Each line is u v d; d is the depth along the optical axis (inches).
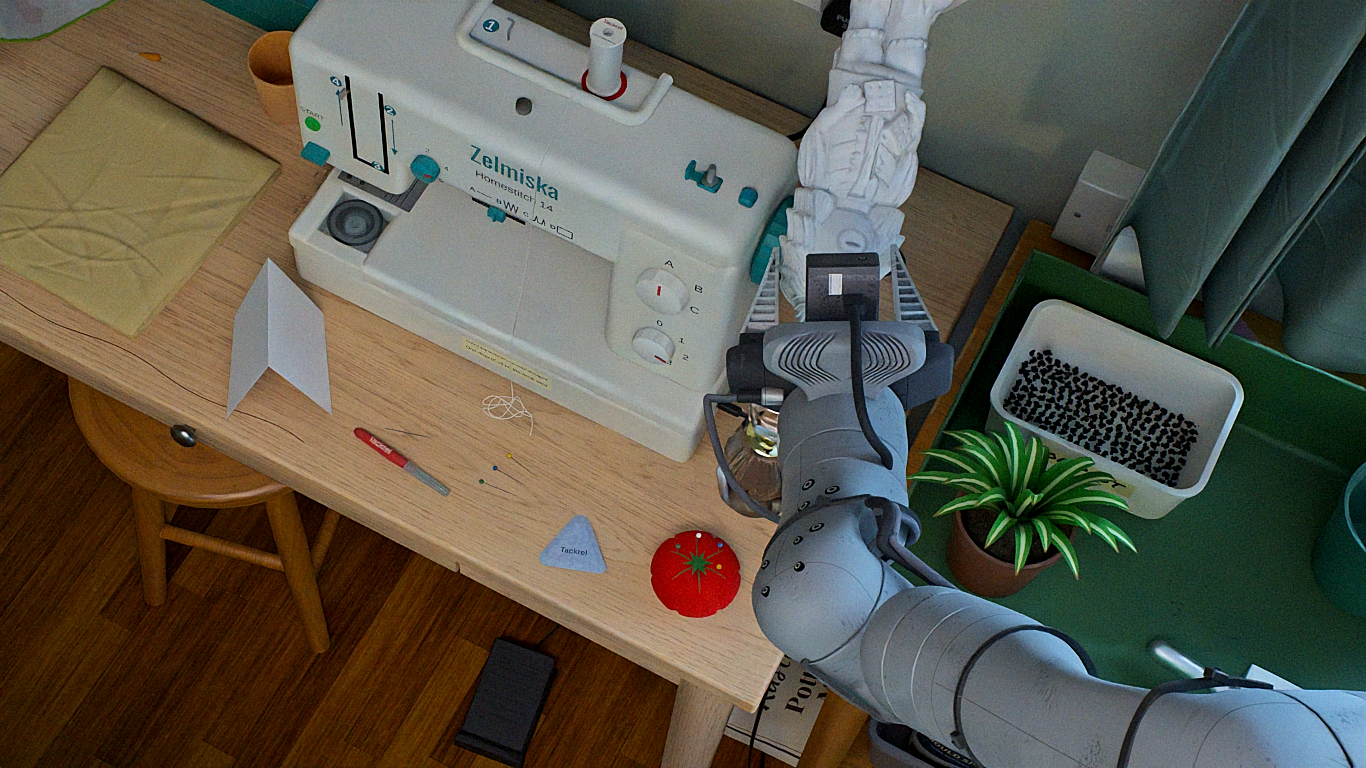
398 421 61.96
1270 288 64.38
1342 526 56.82
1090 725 28.66
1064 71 60.82
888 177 49.85
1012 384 62.55
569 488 61.07
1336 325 55.22
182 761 86.56
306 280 63.79
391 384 62.58
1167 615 59.22
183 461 73.73
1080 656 33.02
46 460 93.24
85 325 63.17
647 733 87.92
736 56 67.93
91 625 89.40
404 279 60.85
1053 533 55.58
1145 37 58.14
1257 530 60.67
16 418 94.23
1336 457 61.41
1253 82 50.77
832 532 37.93
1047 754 29.63
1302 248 57.23
